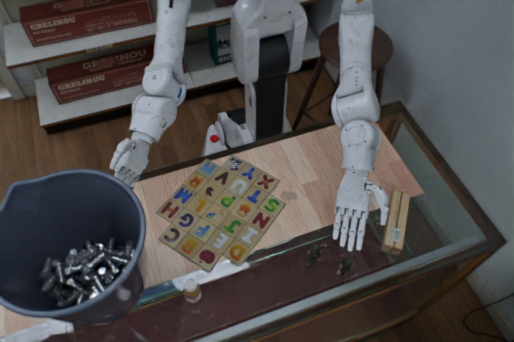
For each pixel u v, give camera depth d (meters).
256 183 1.209
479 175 1.786
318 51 2.778
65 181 0.915
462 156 1.851
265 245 1.112
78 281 1.045
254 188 1.200
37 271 0.962
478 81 1.642
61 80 2.372
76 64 2.445
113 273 1.028
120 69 2.446
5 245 0.865
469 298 2.008
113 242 1.066
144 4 2.185
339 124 1.016
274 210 1.162
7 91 2.697
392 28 2.062
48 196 0.924
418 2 1.834
